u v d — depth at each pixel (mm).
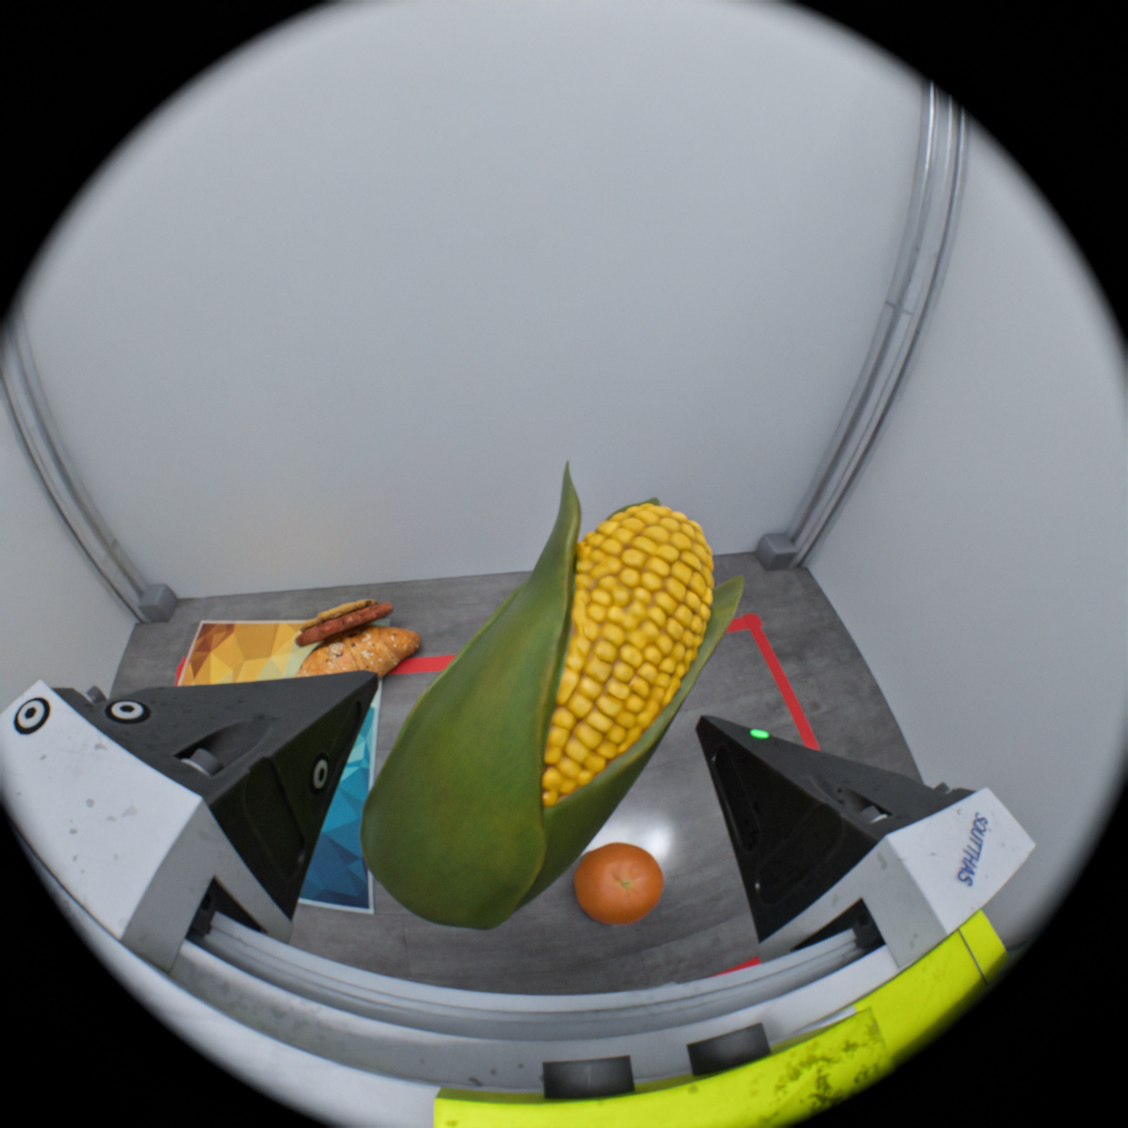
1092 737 82
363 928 190
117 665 280
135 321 150
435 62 96
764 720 341
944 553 277
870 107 97
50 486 164
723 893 229
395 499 349
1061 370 105
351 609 304
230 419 247
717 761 87
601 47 99
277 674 328
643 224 211
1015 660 187
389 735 309
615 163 174
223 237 144
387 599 411
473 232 201
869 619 385
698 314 268
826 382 325
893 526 343
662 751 319
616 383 306
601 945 202
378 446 306
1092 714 88
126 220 84
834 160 154
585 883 210
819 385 328
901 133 107
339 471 314
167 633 333
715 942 199
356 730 77
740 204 197
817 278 243
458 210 187
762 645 403
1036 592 168
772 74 101
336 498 333
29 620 139
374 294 217
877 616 373
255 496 307
